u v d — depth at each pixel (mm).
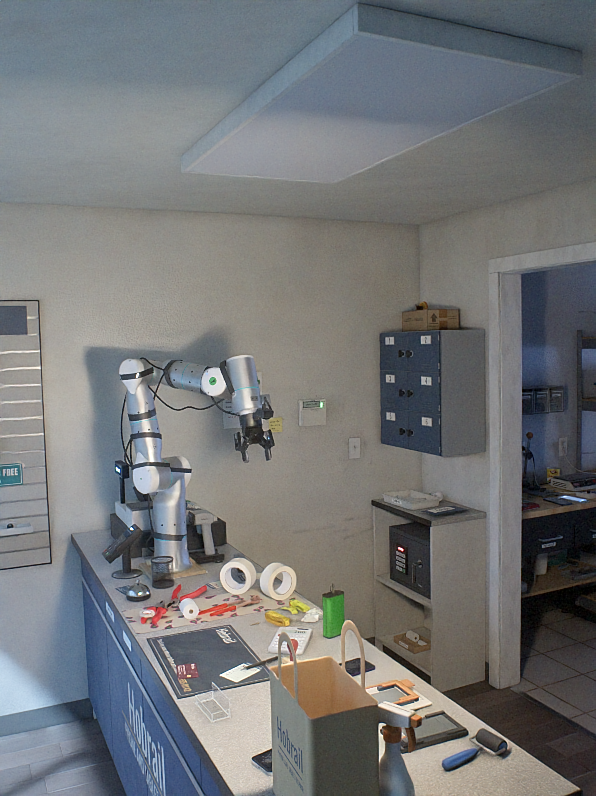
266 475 3755
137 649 2088
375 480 4037
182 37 1516
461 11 1419
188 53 1602
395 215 3755
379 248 3973
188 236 3516
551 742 3111
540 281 4476
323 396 3873
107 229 3351
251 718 1640
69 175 2707
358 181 2942
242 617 2265
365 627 4060
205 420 3600
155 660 1961
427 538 3676
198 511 2871
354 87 1694
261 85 1818
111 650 2736
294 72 1636
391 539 3921
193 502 3364
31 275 3219
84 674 3407
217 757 1483
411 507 3744
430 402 3577
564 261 3087
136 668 2318
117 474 3215
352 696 1303
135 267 3415
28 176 2699
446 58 1524
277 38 1535
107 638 2805
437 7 1401
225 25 1464
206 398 3597
